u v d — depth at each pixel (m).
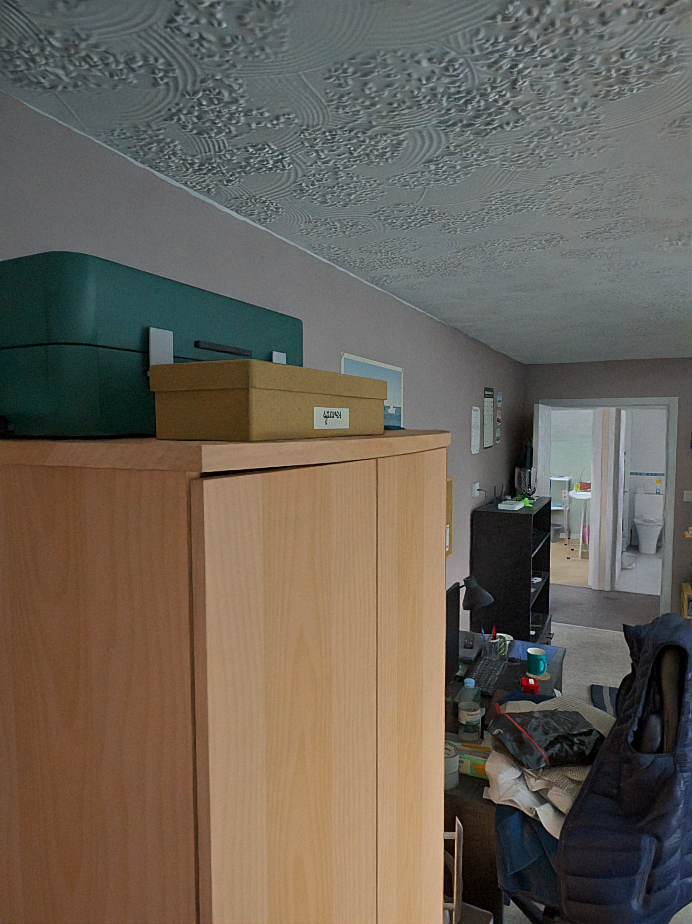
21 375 0.640
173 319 0.736
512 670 2.594
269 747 0.580
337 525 0.687
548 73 0.877
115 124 1.024
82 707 0.577
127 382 0.672
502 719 1.860
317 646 0.653
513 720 1.845
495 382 4.195
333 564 0.681
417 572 0.952
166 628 0.519
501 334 3.477
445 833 1.224
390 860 0.873
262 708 0.568
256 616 0.555
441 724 1.135
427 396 2.838
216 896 0.521
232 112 0.983
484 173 1.231
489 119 1.009
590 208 1.432
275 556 0.578
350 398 0.745
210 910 0.518
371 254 1.819
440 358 3.008
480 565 3.633
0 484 0.613
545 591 4.321
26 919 0.641
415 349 2.666
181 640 0.512
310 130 1.043
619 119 1.013
